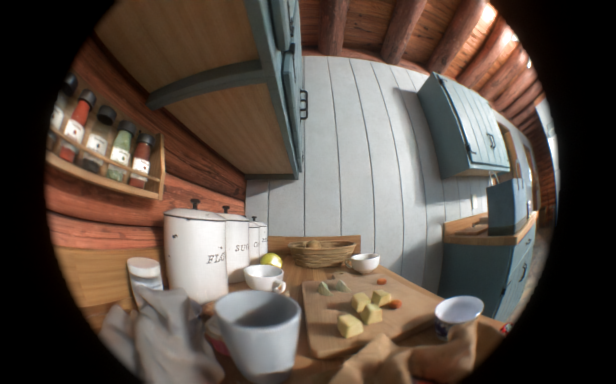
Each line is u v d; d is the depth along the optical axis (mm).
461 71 1046
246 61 225
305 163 984
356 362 95
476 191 886
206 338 133
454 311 117
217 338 113
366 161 975
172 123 363
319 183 955
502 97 867
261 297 154
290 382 78
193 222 262
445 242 796
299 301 313
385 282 323
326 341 147
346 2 670
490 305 211
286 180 965
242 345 78
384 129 1023
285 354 87
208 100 313
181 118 361
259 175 937
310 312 235
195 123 397
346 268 563
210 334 116
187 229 252
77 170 57
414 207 898
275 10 137
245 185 967
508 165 590
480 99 739
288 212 923
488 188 482
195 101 307
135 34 81
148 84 207
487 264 374
